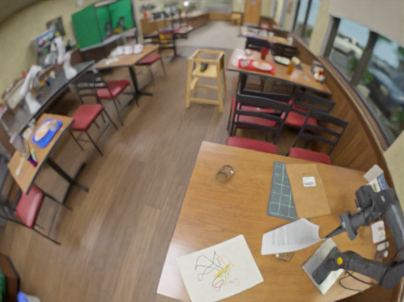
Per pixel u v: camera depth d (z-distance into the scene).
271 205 0.636
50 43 1.745
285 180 0.713
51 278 0.618
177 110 2.176
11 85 1.246
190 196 0.663
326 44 1.554
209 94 2.445
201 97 2.386
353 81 1.097
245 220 0.599
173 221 1.255
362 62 0.910
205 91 2.495
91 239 1.044
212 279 0.448
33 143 0.810
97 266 0.894
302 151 1.158
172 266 0.474
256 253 0.511
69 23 2.244
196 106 2.239
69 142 1.767
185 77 2.817
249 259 0.497
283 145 1.821
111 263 0.944
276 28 3.335
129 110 2.187
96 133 1.883
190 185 0.696
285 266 0.466
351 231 0.323
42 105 1.268
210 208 0.632
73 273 0.769
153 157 1.669
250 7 6.267
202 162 0.775
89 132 1.895
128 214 1.257
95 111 1.448
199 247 0.528
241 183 0.707
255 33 2.839
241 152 0.818
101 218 1.193
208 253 0.514
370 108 0.883
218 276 0.456
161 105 2.252
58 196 1.244
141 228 1.189
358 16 0.683
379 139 0.694
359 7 0.612
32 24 1.116
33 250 0.719
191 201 0.649
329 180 0.707
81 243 0.993
